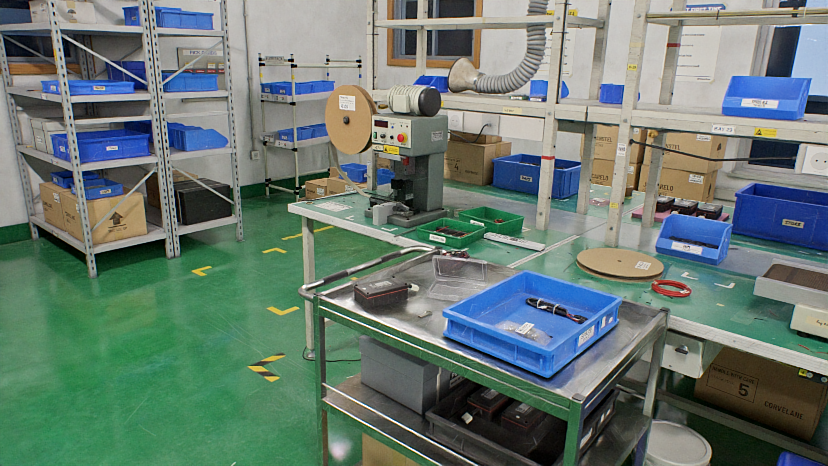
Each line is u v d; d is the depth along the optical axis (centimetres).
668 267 197.0
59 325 318.9
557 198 291.0
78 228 393.6
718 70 459.4
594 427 154.0
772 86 188.4
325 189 536.8
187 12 403.3
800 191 243.3
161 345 299.8
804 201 243.1
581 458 146.8
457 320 139.2
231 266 412.5
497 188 310.2
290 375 274.7
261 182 615.4
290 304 352.3
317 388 169.4
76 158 366.9
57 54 343.4
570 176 291.8
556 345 125.8
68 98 352.7
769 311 163.8
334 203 270.7
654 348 159.4
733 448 229.9
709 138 433.9
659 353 158.8
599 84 246.2
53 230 419.6
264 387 264.4
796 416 236.3
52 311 335.7
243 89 576.0
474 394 164.2
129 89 386.6
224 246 454.5
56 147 388.6
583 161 257.2
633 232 236.6
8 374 270.2
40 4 382.5
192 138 427.0
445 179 330.0
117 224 398.0
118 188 399.7
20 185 448.6
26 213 455.7
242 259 426.9
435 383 164.7
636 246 218.8
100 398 253.2
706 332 153.5
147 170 516.4
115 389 260.2
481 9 588.5
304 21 613.3
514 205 275.6
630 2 492.8
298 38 612.1
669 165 458.3
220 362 284.8
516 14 565.6
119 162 383.9
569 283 160.8
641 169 472.7
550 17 215.9
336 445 226.3
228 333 314.3
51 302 347.6
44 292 361.5
